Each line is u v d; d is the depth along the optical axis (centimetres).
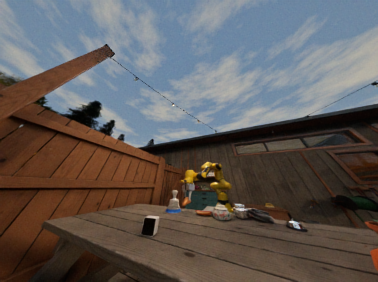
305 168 234.8
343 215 179.6
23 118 64.7
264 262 28.2
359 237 44.3
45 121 72.9
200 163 352.9
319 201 199.3
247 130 304.0
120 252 31.1
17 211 59.0
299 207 205.4
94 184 92.5
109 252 32.0
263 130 300.6
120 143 129.0
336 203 187.5
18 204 59.6
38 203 65.9
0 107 48.7
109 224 52.9
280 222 61.5
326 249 34.9
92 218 61.6
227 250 33.2
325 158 230.5
